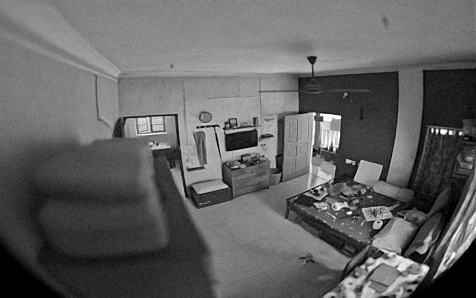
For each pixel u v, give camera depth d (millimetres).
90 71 1260
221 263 1624
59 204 318
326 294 643
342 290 674
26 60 424
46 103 586
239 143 3745
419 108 2052
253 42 1297
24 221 238
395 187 2101
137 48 1278
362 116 3011
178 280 360
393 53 1446
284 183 3915
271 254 1769
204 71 3358
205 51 1572
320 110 3926
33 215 295
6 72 315
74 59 928
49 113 607
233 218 2685
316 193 2590
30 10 359
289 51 1627
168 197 738
